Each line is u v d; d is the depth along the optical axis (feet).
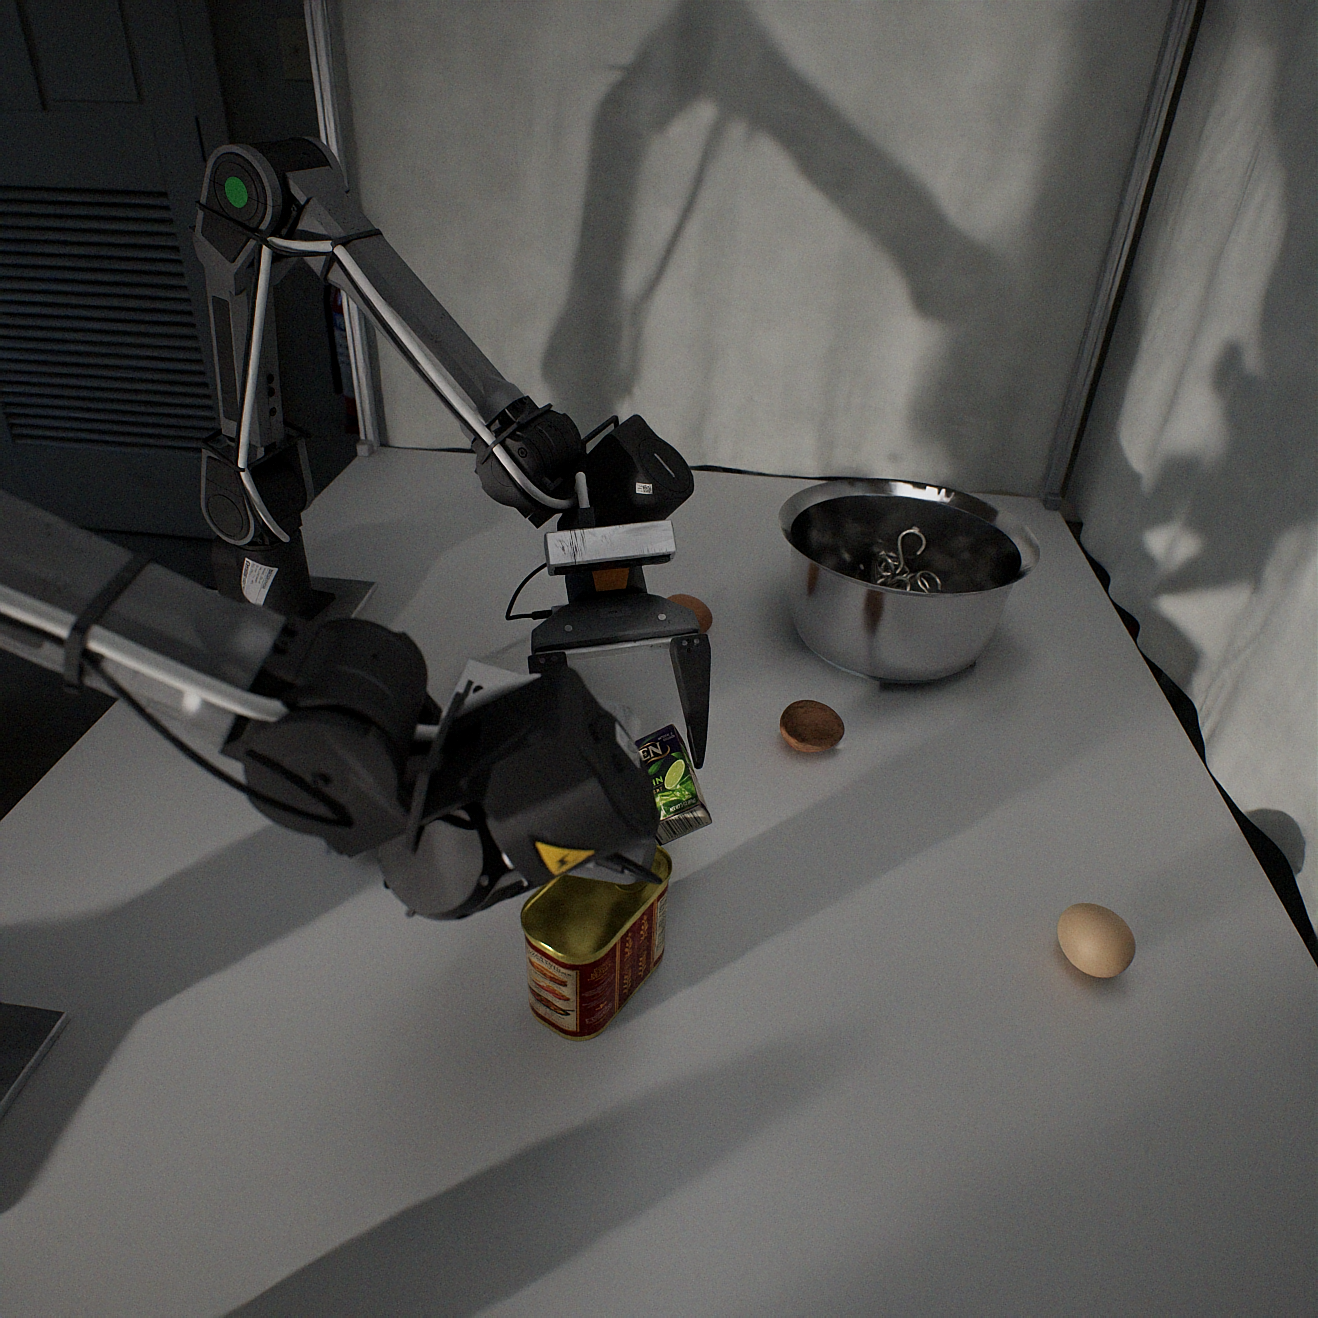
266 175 2.167
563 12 3.415
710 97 3.506
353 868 2.228
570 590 2.325
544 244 3.845
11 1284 1.463
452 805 1.205
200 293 7.455
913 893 2.222
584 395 4.217
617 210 3.763
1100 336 3.715
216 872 2.201
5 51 6.650
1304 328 2.426
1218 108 2.935
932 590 3.285
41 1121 1.687
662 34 3.435
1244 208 2.720
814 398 4.073
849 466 4.265
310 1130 1.697
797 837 2.365
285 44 6.402
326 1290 1.479
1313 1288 1.519
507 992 1.958
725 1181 1.648
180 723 1.125
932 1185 1.651
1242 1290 1.516
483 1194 1.615
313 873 2.210
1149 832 2.418
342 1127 1.704
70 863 2.206
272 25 6.363
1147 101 3.302
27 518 1.079
